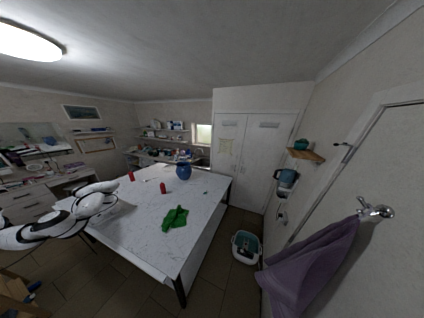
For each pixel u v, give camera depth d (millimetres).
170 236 807
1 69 992
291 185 956
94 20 459
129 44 604
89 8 409
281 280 454
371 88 429
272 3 374
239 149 1587
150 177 1601
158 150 2593
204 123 2292
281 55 666
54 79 1228
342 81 631
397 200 276
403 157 285
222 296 1029
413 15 346
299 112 1162
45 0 384
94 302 976
